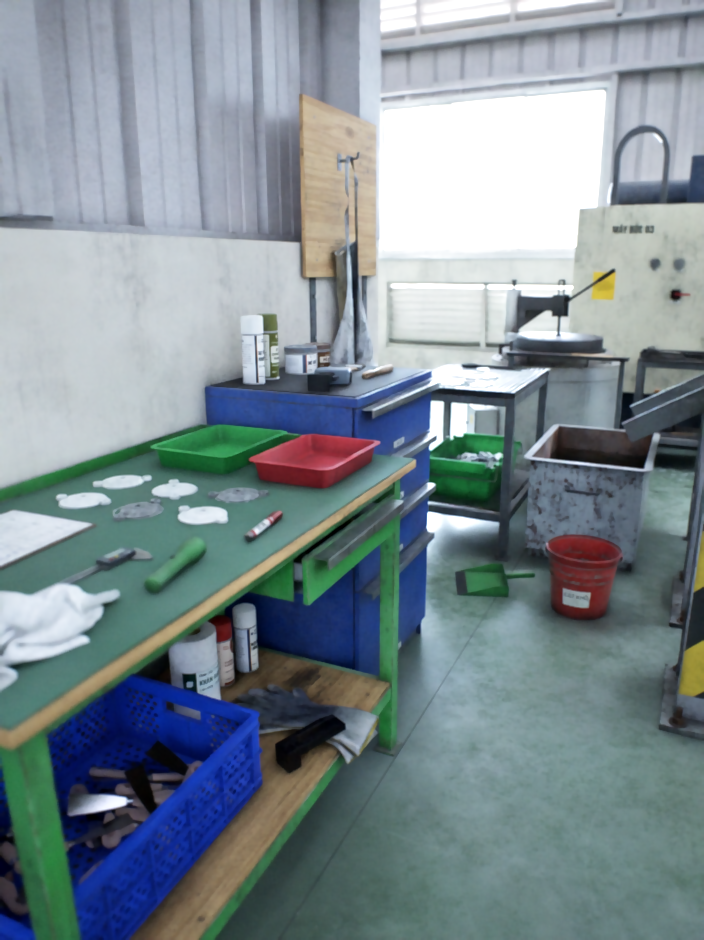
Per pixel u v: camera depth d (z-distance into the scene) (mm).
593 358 4191
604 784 1890
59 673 863
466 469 3412
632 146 7545
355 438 1829
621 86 7441
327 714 1758
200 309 2042
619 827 1741
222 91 2274
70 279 1604
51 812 861
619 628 2712
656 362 4672
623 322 5209
